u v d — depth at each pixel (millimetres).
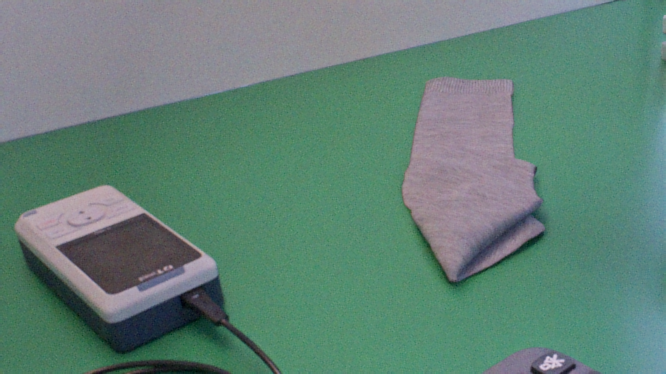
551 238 492
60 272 416
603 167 573
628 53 778
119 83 638
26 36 588
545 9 873
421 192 530
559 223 507
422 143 599
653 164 578
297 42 716
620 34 827
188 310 415
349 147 598
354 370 389
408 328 417
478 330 416
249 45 691
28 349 401
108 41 623
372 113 652
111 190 477
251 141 606
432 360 396
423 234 483
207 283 419
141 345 404
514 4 846
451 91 684
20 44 588
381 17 758
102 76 629
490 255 471
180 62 661
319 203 527
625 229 502
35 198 530
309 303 435
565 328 418
